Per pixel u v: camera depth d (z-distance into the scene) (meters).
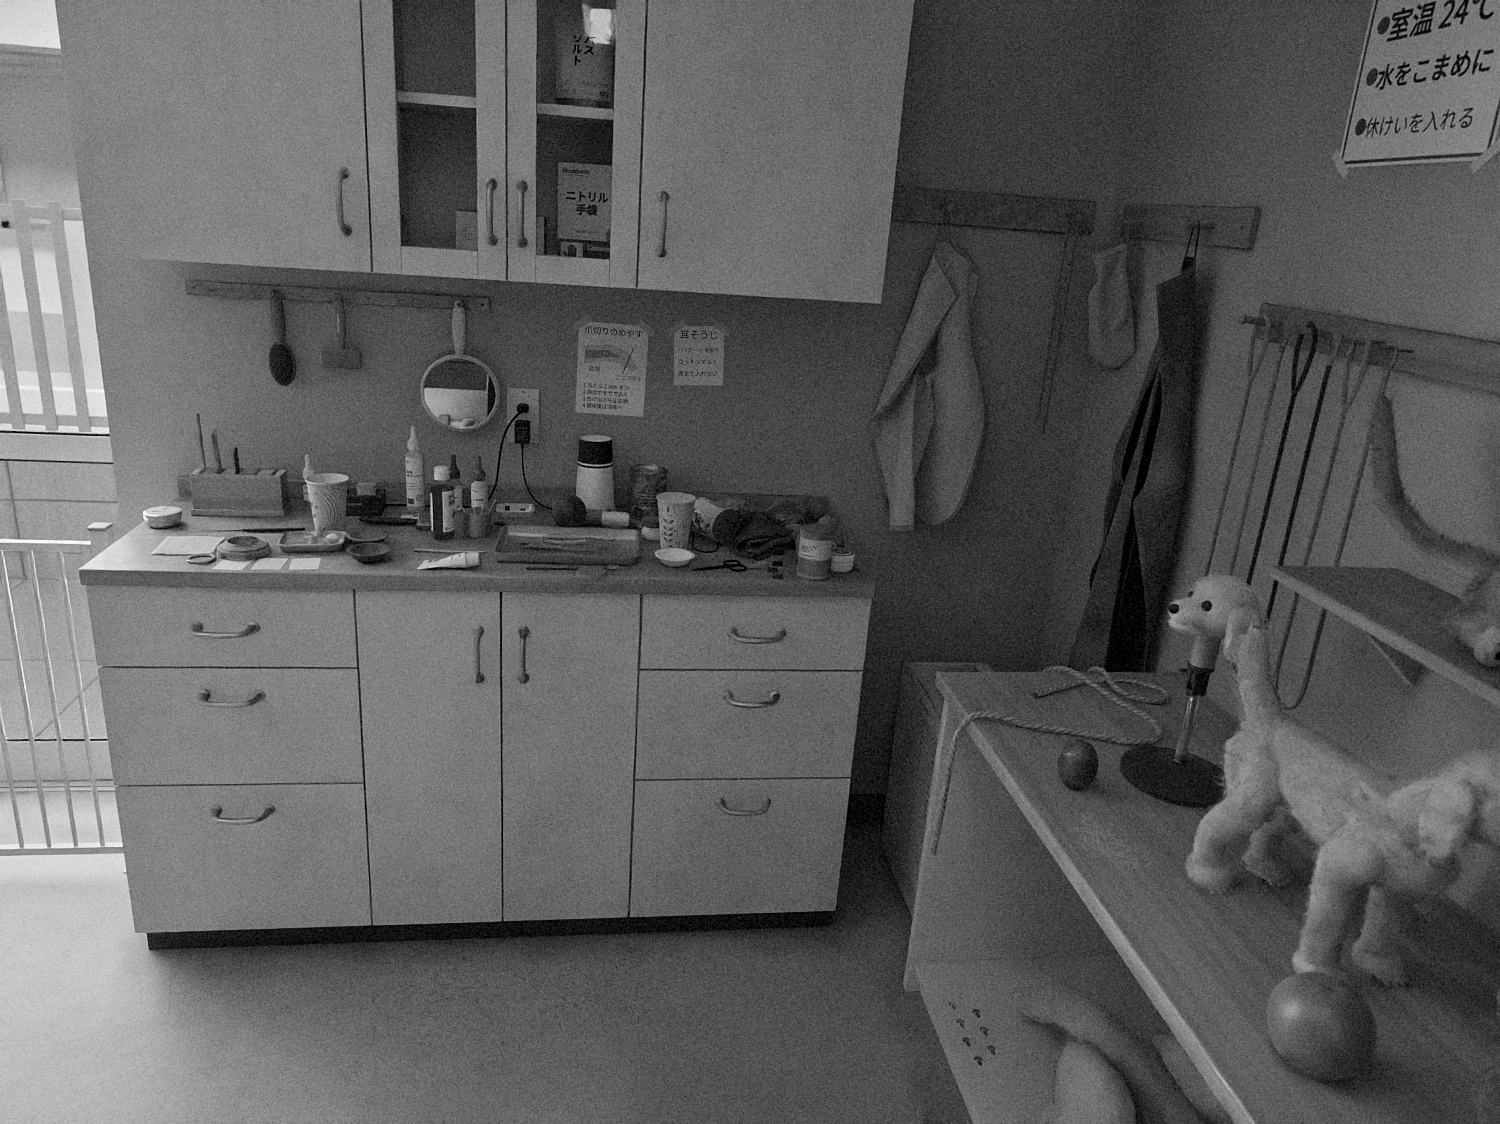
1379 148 1.553
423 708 1.988
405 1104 1.821
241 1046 1.915
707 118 1.871
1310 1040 1.045
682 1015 2.066
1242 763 1.301
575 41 2.002
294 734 1.969
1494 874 1.334
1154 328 2.171
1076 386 2.459
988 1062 1.909
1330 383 1.650
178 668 1.897
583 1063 1.935
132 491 2.237
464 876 2.121
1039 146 2.267
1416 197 1.485
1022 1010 1.996
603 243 2.101
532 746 2.047
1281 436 1.679
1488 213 1.365
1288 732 1.284
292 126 1.783
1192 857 1.387
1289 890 1.384
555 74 2.072
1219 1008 1.164
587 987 2.119
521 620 1.958
